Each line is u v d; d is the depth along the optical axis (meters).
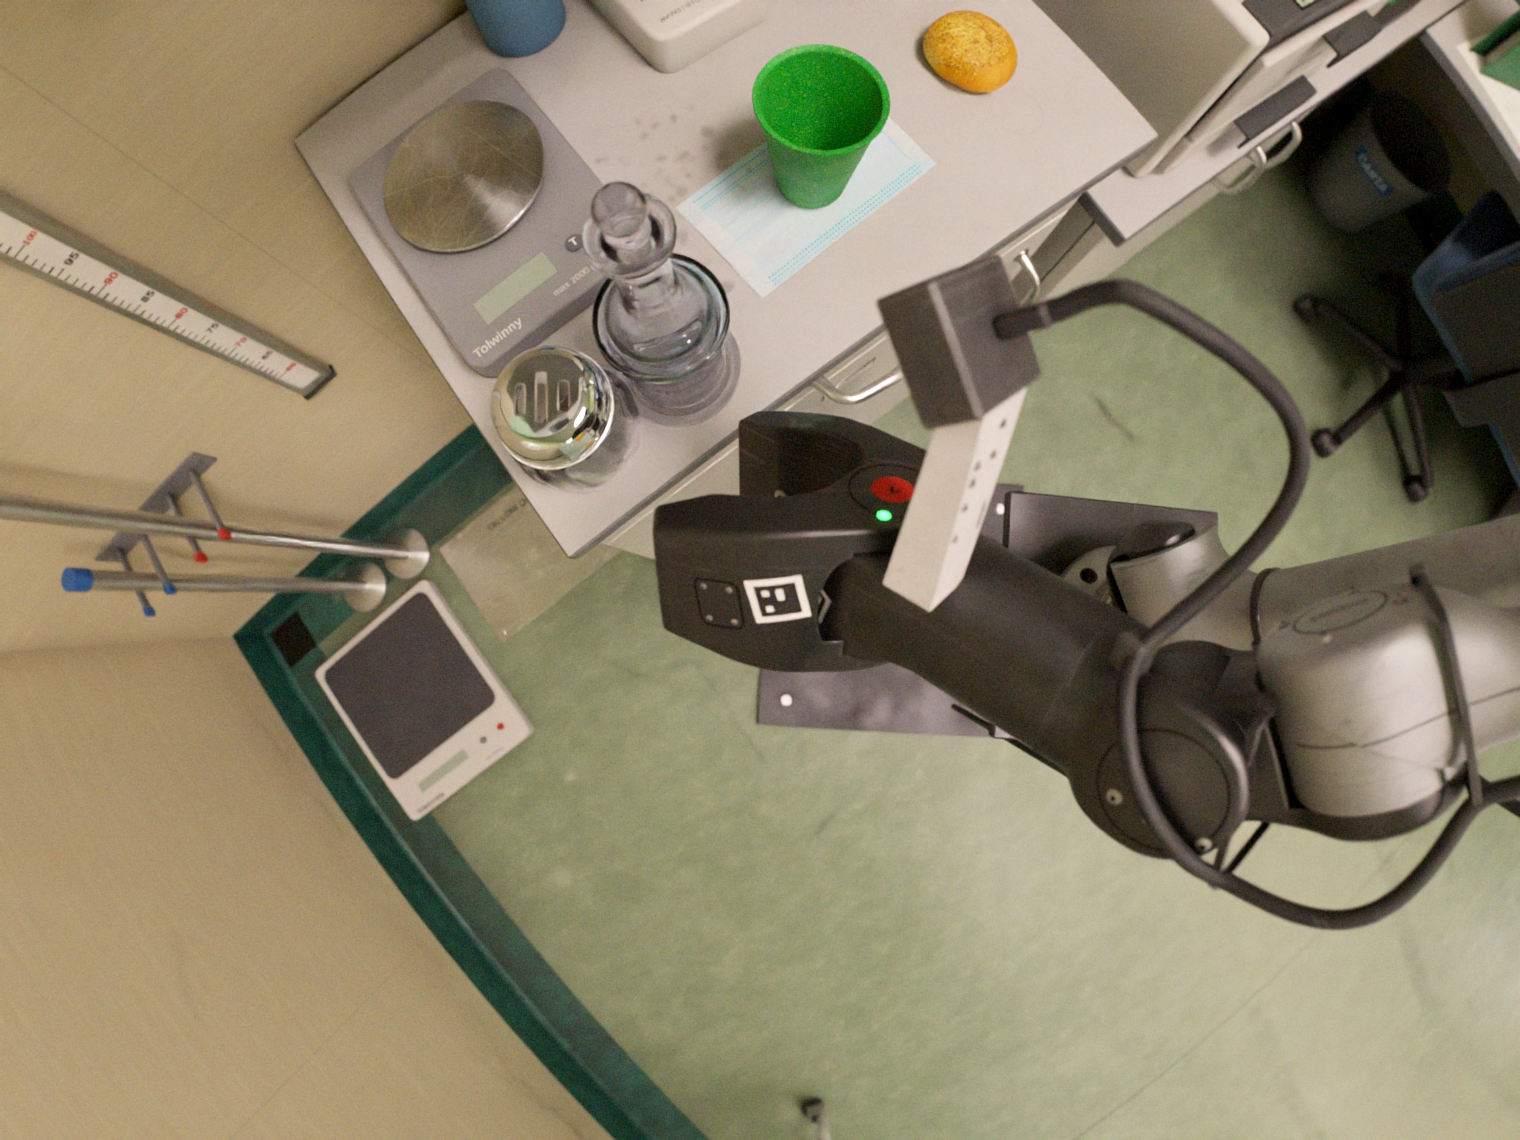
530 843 1.397
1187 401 1.421
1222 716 0.224
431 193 0.481
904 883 1.391
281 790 1.172
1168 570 0.374
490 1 0.454
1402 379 1.302
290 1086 0.767
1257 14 0.442
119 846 0.775
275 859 1.049
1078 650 0.260
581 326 0.519
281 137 0.528
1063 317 0.200
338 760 1.390
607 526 0.514
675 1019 1.383
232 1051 0.726
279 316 0.723
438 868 1.395
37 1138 0.399
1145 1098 1.368
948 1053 1.377
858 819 1.396
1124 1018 1.376
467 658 1.372
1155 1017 1.376
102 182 0.422
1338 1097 1.359
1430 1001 1.365
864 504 0.304
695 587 0.320
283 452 0.951
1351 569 0.292
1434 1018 1.363
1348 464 1.415
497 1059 1.179
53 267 0.431
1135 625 0.266
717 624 0.330
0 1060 0.423
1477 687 0.165
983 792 1.397
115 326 0.549
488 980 1.333
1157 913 1.385
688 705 1.405
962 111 0.524
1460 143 1.211
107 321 0.537
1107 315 1.428
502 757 1.403
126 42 0.343
